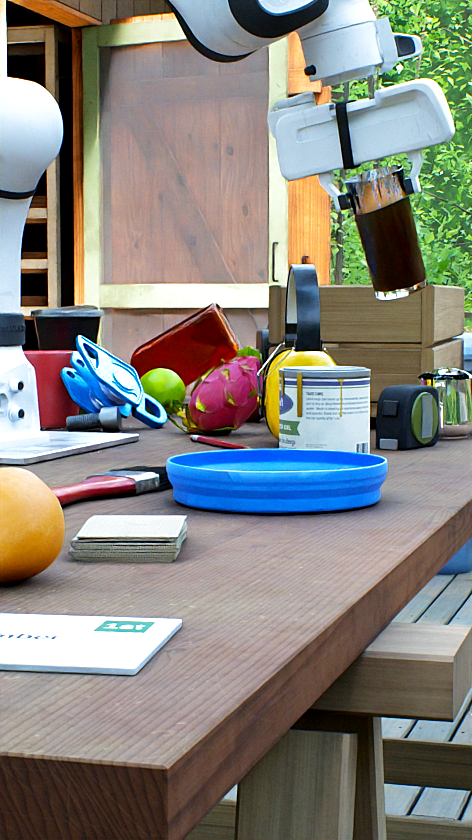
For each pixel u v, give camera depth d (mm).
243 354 1896
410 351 1950
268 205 5926
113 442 1741
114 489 1293
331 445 1436
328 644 800
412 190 1755
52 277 6393
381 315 1954
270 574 942
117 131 6197
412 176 1751
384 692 886
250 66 5856
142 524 1032
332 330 1968
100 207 6187
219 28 1705
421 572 1068
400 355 1953
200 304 6008
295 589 893
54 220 6370
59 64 6369
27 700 648
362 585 906
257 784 894
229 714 631
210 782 608
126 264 6224
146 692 661
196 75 6017
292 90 5814
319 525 1144
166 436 1876
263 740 682
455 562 5331
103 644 734
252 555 1011
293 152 1772
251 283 5977
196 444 1773
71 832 569
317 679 778
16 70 8947
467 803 2976
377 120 1739
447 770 2362
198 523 1154
